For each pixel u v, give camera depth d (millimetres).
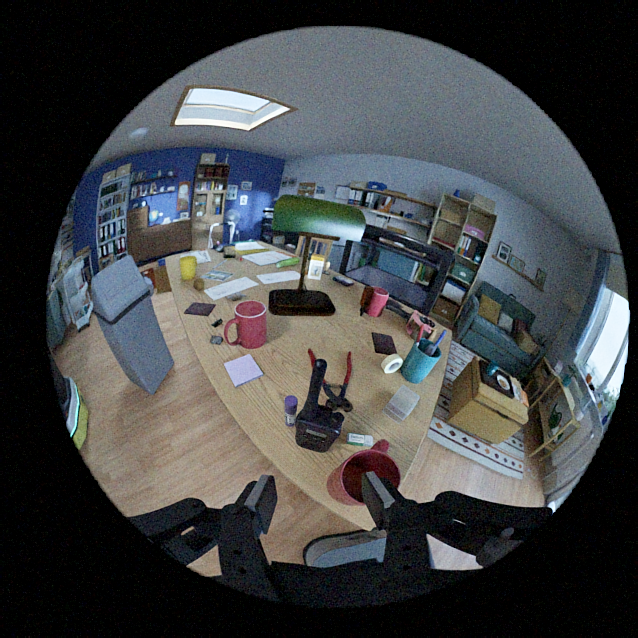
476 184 1773
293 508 511
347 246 1147
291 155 3307
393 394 401
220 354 379
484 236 2035
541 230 1295
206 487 442
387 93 682
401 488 666
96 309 326
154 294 1549
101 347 619
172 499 260
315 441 223
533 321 1713
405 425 330
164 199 1987
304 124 1630
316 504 555
